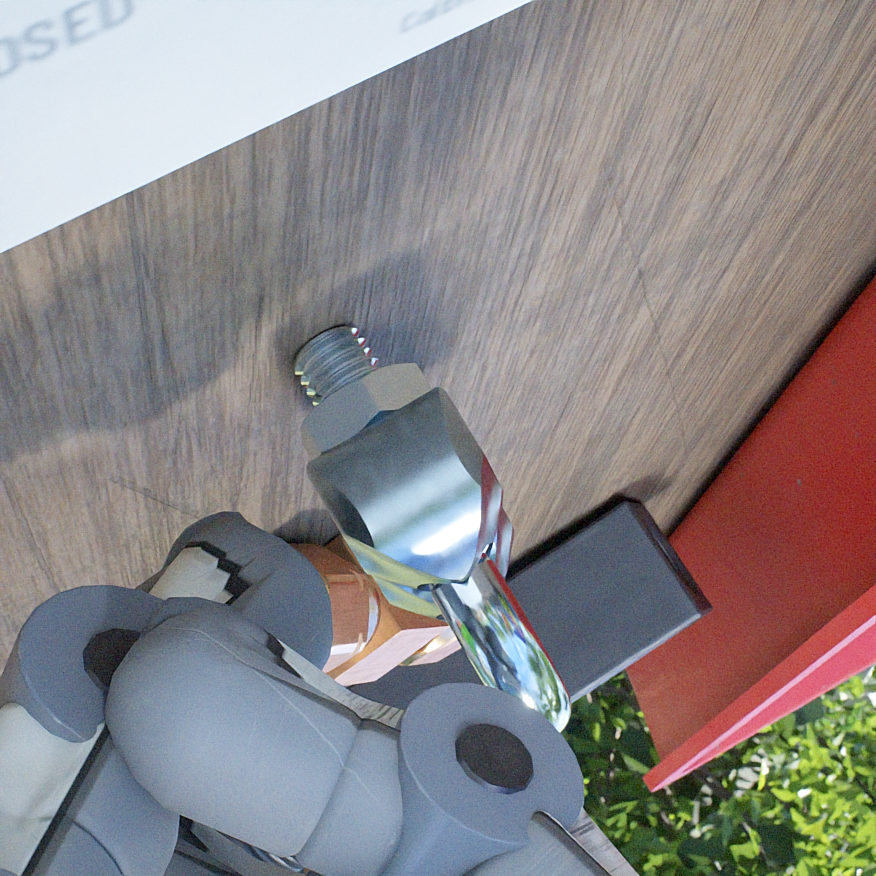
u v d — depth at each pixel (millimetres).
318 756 150
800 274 288
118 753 152
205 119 131
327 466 189
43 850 142
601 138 192
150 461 206
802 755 5981
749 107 208
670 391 311
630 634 361
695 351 296
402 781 150
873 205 274
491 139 177
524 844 149
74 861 144
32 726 154
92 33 114
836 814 5568
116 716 152
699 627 431
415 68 155
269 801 150
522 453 295
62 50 114
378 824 150
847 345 320
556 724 197
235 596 173
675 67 186
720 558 405
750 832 5617
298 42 128
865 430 324
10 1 106
